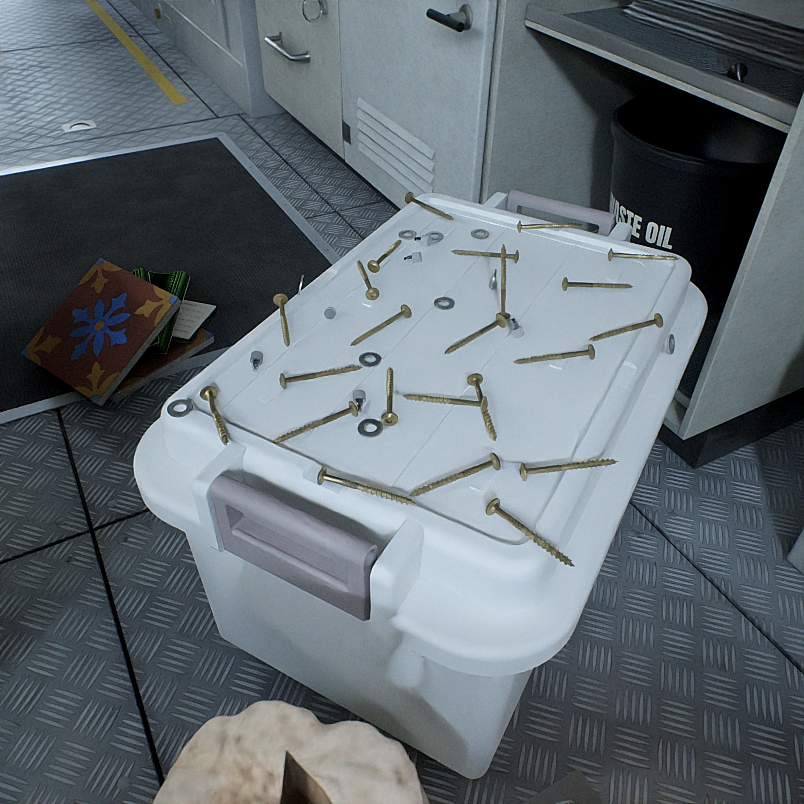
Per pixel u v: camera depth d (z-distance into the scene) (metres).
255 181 1.693
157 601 0.844
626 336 0.672
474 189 1.170
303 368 0.633
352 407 0.579
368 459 0.551
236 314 1.283
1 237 1.479
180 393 0.594
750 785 0.699
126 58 2.384
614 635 0.819
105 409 1.093
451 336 0.671
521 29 1.023
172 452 0.593
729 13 0.892
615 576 0.879
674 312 0.725
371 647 0.607
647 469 1.014
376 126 1.391
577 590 0.507
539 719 0.745
